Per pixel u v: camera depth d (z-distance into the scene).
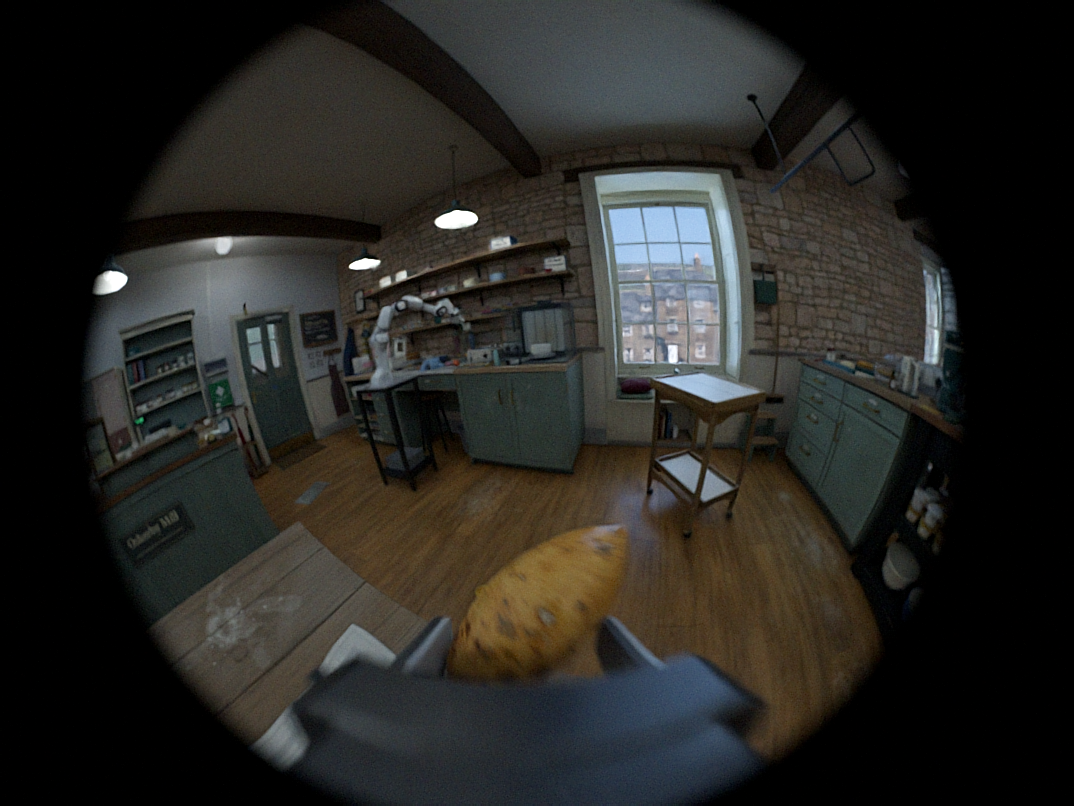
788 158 0.840
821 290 1.197
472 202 2.257
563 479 2.007
